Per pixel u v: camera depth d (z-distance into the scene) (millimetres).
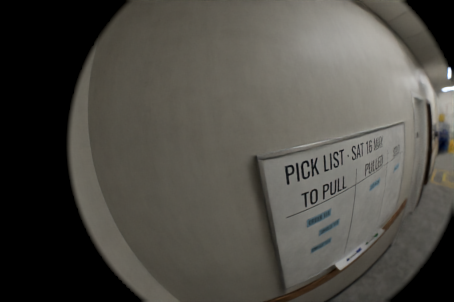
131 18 177
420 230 863
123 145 233
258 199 356
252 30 315
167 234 279
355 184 466
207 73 294
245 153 338
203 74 291
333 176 419
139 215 250
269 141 354
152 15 206
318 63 388
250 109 334
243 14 301
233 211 337
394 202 688
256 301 395
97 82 174
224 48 299
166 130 274
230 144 325
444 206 842
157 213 270
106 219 184
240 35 307
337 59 416
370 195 522
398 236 1034
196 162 303
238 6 292
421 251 590
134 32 197
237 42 307
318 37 386
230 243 340
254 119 339
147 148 259
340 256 514
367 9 532
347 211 469
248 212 350
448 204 797
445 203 868
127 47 199
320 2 386
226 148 323
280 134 362
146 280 205
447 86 1743
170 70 262
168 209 282
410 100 742
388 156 560
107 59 176
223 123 317
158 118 265
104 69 178
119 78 208
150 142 261
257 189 354
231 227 338
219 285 334
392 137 567
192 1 242
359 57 462
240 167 336
